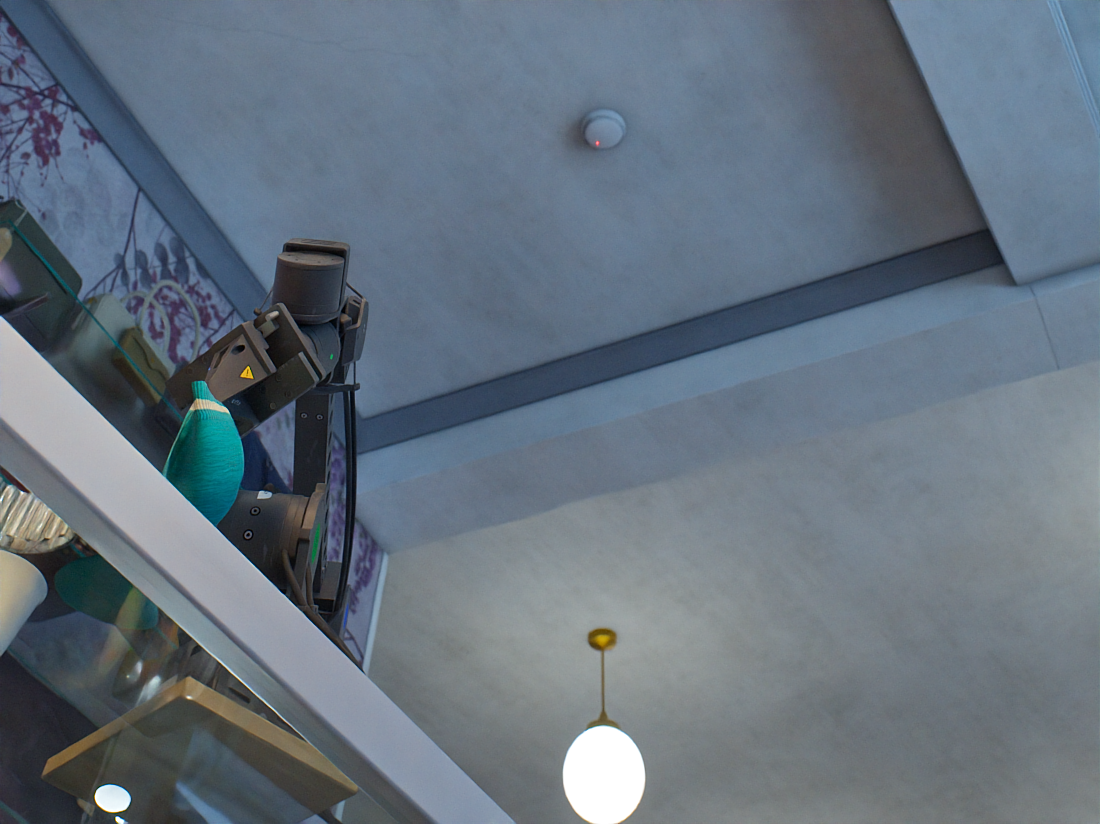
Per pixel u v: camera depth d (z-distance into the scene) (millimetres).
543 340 3116
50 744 1717
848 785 4196
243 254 2982
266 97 2738
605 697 3944
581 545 3543
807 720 3993
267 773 725
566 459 3030
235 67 2697
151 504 569
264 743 709
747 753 4102
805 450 3315
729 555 3556
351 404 1022
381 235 2943
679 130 2766
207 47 2671
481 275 3004
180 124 2781
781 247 2941
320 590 1142
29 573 716
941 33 2427
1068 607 3657
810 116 2739
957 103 2513
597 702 3960
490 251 2963
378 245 2960
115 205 2673
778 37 2633
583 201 2878
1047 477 3356
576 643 3794
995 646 3765
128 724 705
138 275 2659
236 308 2973
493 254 2968
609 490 3088
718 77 2689
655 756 4121
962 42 2437
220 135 2795
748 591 3643
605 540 3530
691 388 2933
